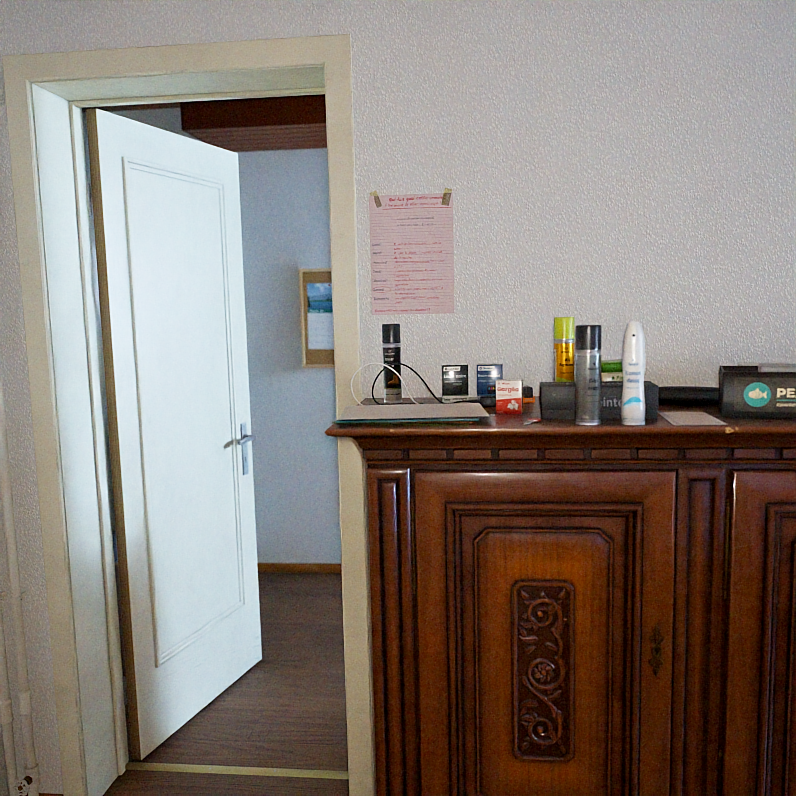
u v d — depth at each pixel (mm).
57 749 2253
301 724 2717
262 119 3443
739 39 1820
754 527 1515
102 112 2281
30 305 2075
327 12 1912
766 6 1805
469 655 1623
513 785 1641
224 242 2880
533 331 1956
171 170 2569
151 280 2504
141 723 2504
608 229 1905
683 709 1589
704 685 1582
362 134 1940
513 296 1950
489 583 1591
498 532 1577
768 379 1502
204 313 2782
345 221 1957
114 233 2339
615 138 1877
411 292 1974
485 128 1906
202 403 2782
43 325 2078
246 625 3096
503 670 1611
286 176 4009
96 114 2260
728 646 1553
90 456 2293
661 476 1522
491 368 1827
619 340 1936
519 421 1547
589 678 1593
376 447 1566
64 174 2166
